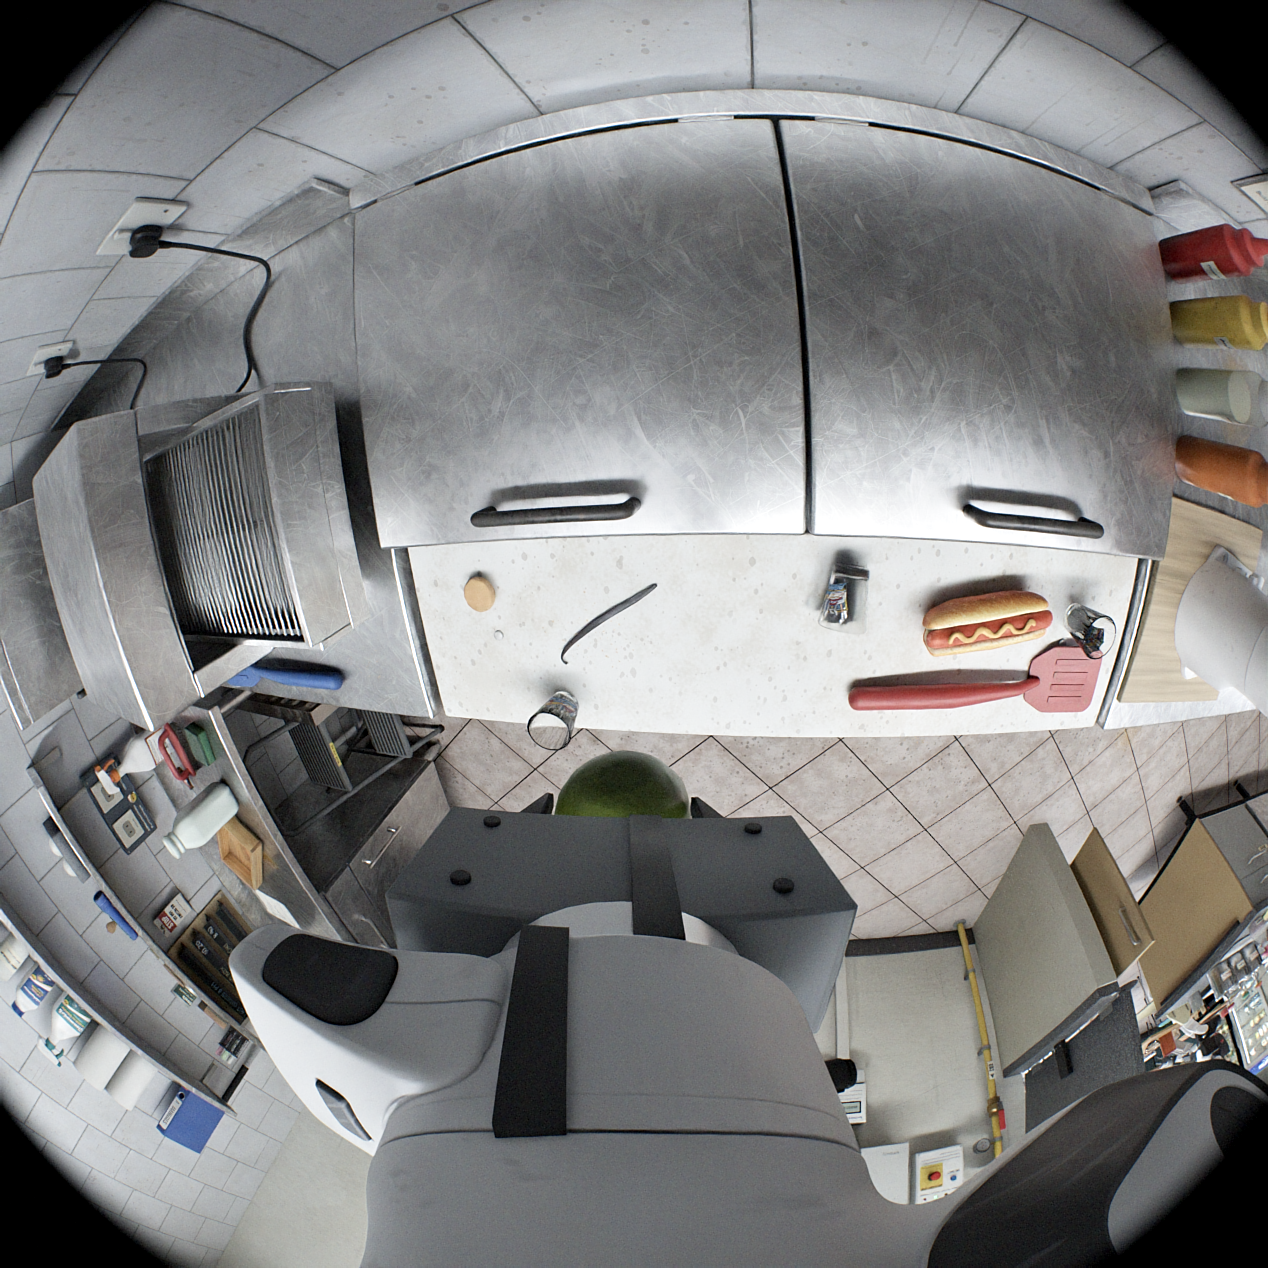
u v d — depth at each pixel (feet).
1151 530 1.077
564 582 1.759
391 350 1.390
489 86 0.793
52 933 1.430
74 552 0.960
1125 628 1.405
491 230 1.182
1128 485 1.056
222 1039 2.777
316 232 1.349
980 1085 3.480
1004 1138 2.540
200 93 0.308
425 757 5.947
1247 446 0.848
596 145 1.018
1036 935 4.144
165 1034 2.187
